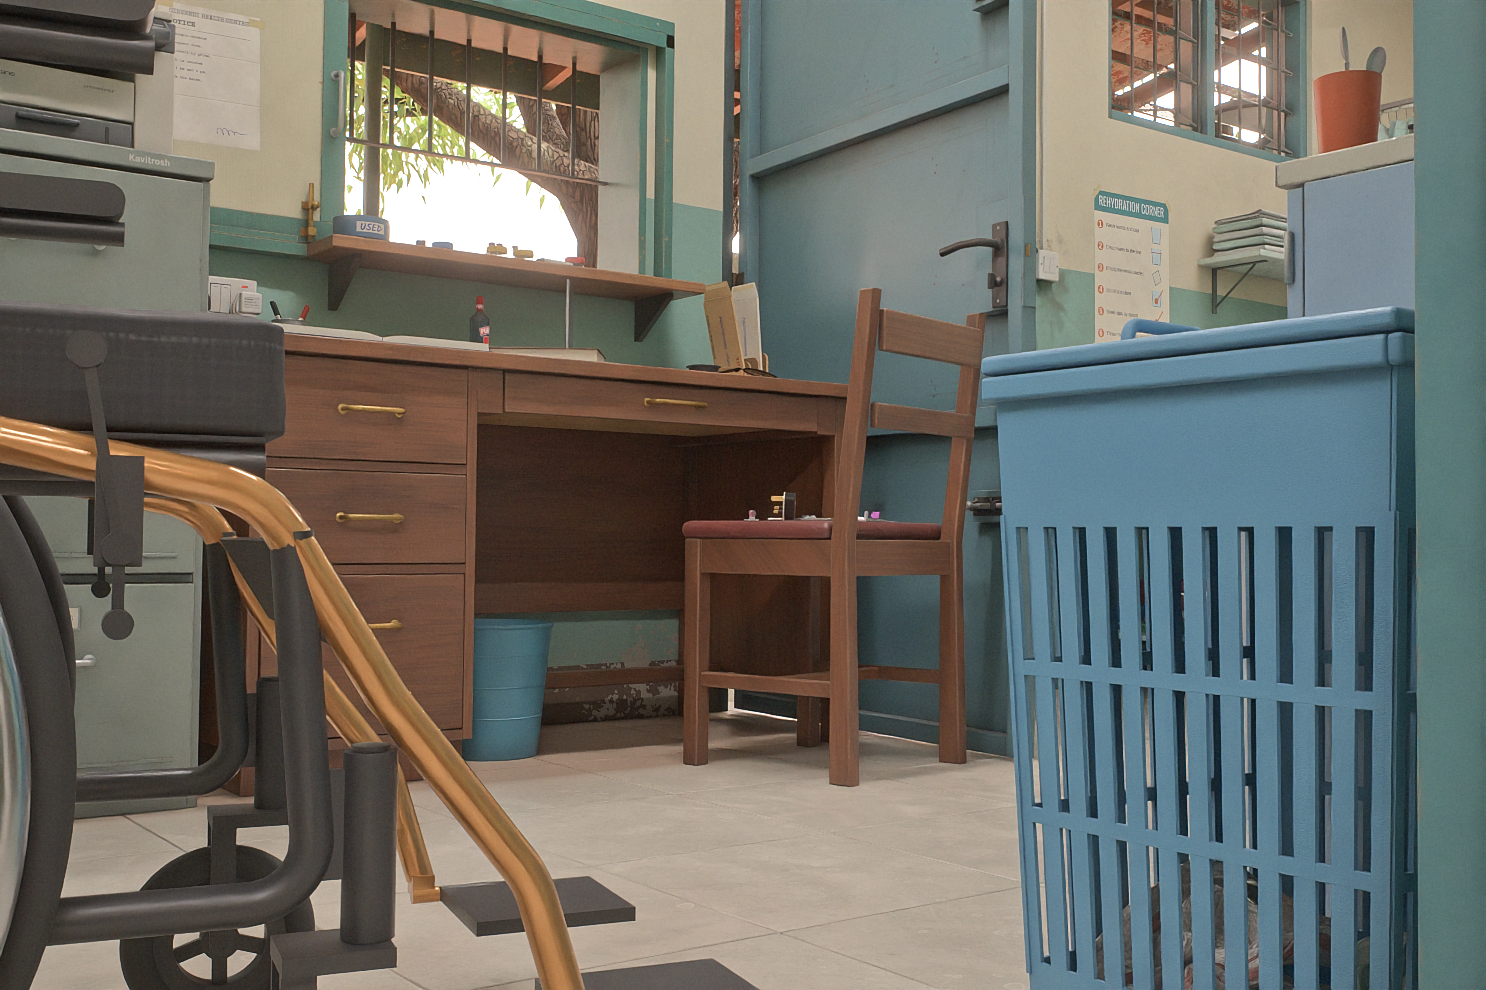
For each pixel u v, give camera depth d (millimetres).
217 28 3009
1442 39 861
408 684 2604
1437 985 847
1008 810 2409
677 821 2288
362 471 2603
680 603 3631
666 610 3661
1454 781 843
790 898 1803
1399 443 936
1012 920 1708
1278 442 1001
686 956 1548
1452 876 842
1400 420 936
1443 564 851
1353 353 948
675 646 3674
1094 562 1128
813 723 3128
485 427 3330
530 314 3455
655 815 2336
